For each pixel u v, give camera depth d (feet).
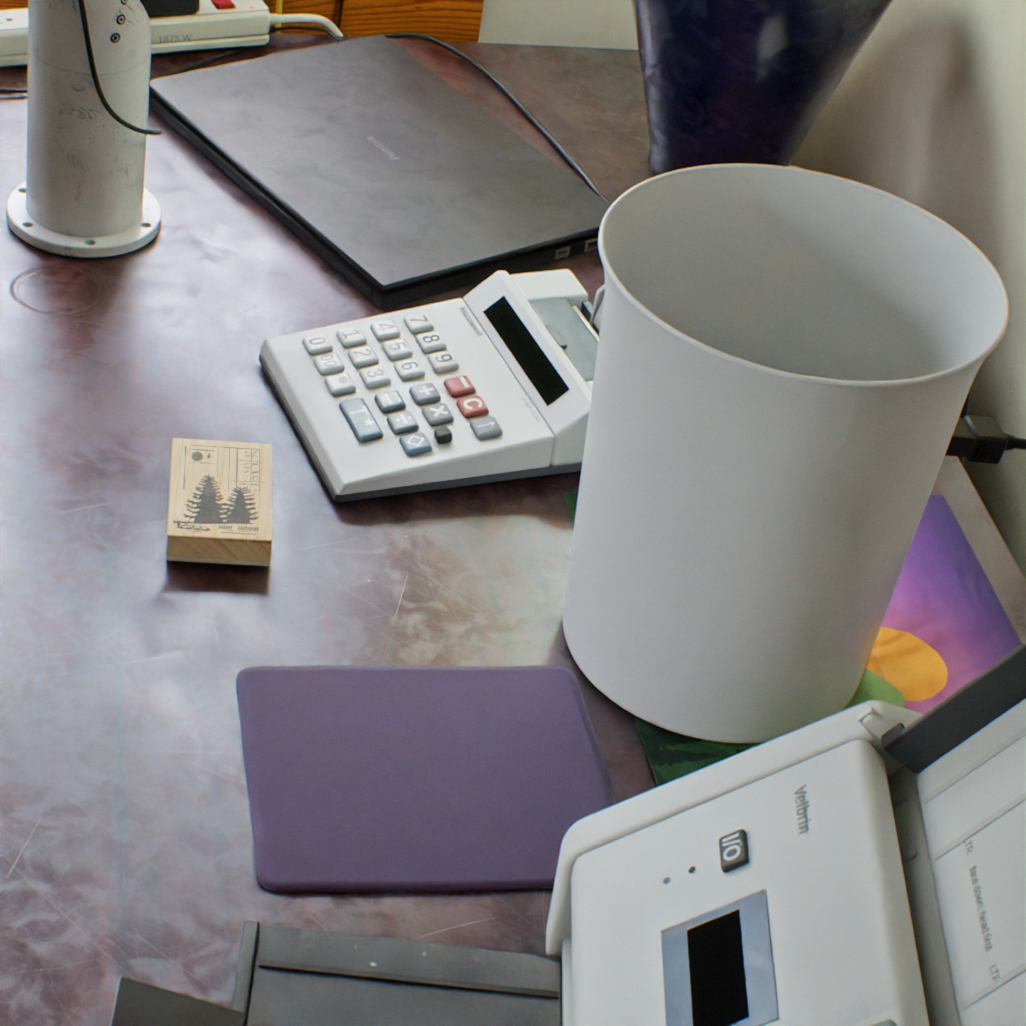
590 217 6.471
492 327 5.803
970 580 5.452
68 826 4.438
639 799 4.137
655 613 4.703
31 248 6.088
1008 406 6.436
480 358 5.716
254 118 6.677
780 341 5.072
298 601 5.070
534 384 5.610
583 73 7.360
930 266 4.801
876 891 3.653
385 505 5.392
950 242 4.758
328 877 4.408
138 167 6.084
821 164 7.881
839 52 6.377
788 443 4.350
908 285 4.856
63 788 4.518
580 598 4.907
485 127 6.822
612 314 4.513
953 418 4.522
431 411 5.517
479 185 6.535
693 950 3.778
